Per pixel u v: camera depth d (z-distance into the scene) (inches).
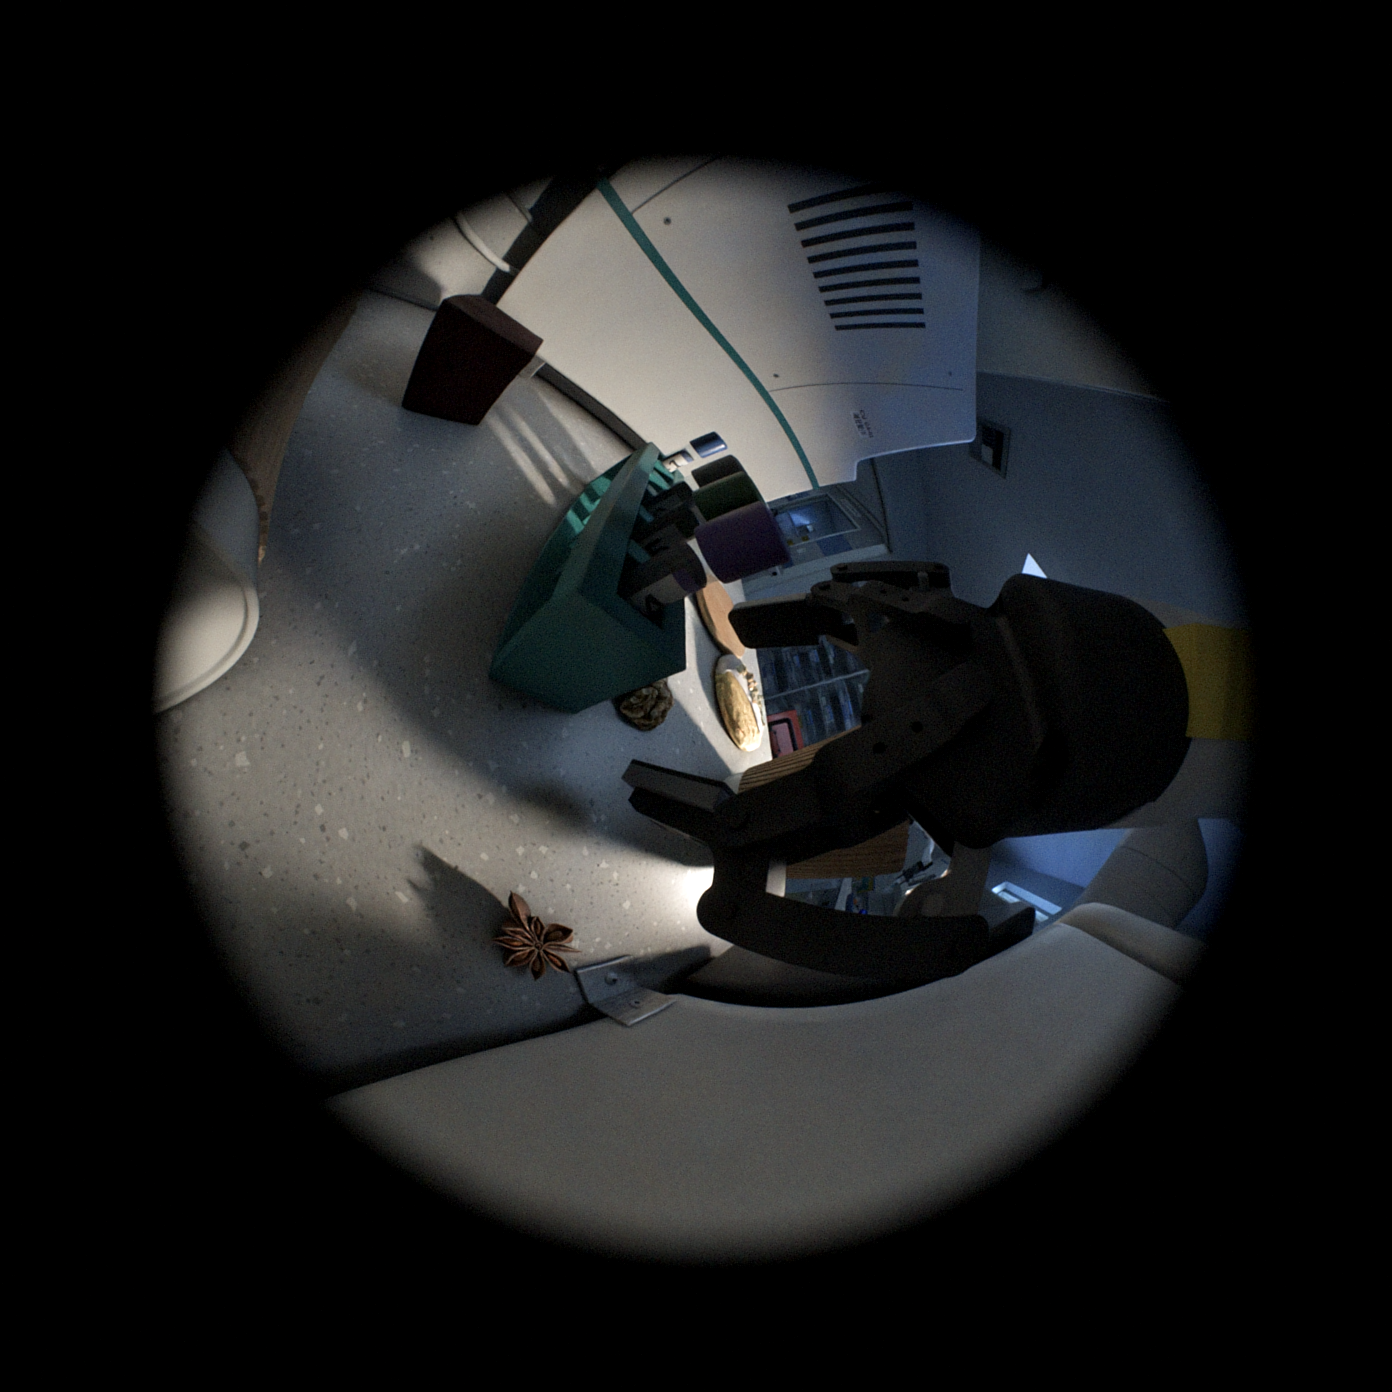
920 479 43.04
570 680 2.99
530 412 2.25
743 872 2.02
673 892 4.61
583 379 2.53
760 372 3.17
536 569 3.35
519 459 2.66
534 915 2.18
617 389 3.61
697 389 4.25
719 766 7.60
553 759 3.37
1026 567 17.42
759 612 4.51
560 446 3.74
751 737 9.06
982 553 35.20
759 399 4.69
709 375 3.49
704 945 4.73
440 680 1.97
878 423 4.23
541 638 2.24
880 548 84.22
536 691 3.12
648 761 5.15
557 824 3.11
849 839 2.28
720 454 7.74
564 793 3.38
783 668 144.50
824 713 115.43
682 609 3.28
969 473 17.84
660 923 3.99
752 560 2.06
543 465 3.36
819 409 4.62
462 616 2.29
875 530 103.99
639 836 4.38
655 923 3.89
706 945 4.78
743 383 3.88
